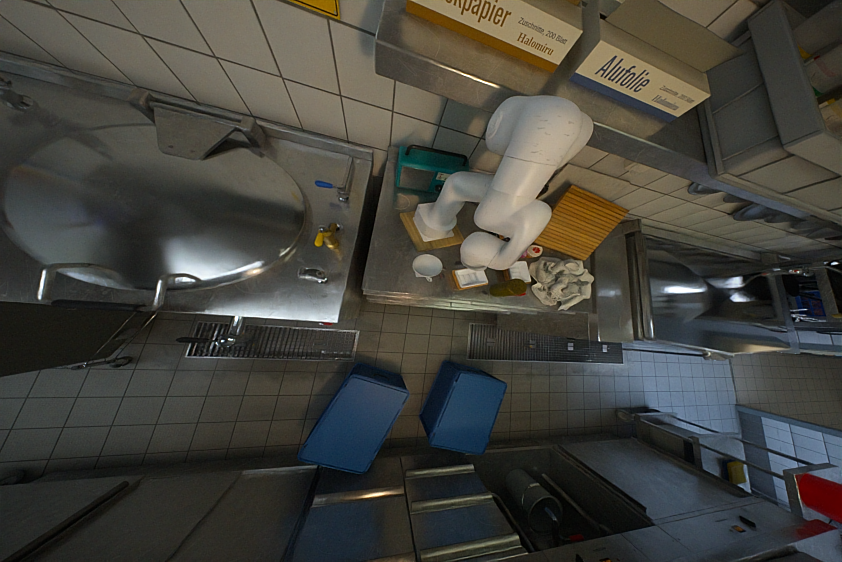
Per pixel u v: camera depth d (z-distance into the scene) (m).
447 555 0.726
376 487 1.003
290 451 1.250
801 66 0.309
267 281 0.587
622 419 1.819
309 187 0.663
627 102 0.362
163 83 0.564
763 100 0.343
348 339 1.440
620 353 2.022
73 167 0.486
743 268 1.090
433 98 0.550
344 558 0.703
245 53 0.483
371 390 1.130
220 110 0.631
